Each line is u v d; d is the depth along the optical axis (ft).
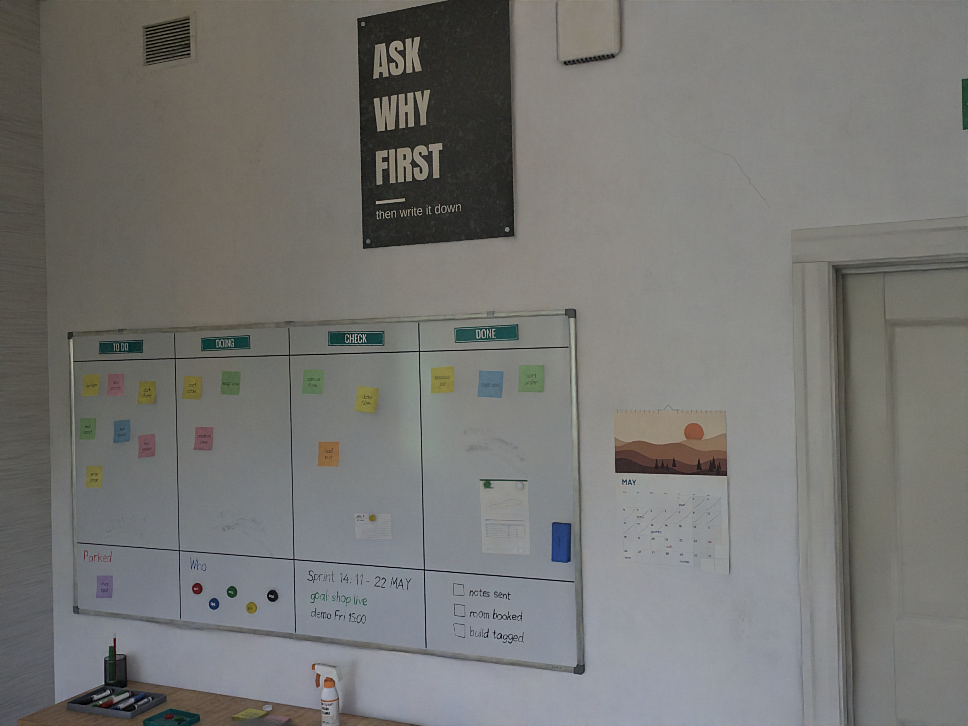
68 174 11.108
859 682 8.019
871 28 7.479
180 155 10.406
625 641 8.346
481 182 8.829
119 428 10.739
